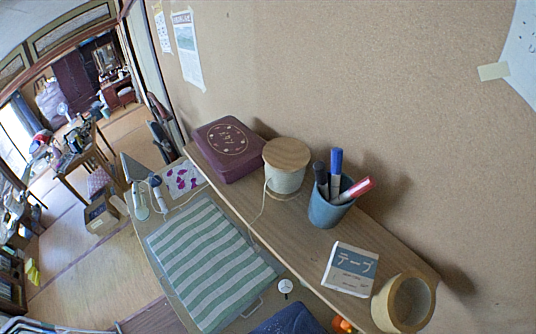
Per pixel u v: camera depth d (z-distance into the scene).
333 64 0.232
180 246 0.644
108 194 1.419
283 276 0.582
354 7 0.155
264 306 0.514
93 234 1.411
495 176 0.109
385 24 0.143
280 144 0.332
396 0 0.113
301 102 0.324
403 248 0.275
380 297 0.204
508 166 0.089
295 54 0.270
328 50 0.224
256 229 0.321
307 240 0.304
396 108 0.196
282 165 0.298
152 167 2.039
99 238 1.392
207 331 0.443
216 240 0.666
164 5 0.492
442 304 0.233
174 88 0.921
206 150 0.387
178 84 0.828
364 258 0.254
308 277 0.262
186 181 0.865
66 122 3.321
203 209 0.755
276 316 0.452
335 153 0.265
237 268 0.596
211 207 0.761
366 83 0.211
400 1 0.111
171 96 1.068
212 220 0.722
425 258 0.250
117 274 1.185
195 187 0.843
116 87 3.005
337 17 0.181
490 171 0.114
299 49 0.258
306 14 0.208
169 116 0.949
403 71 0.162
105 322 0.864
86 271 1.133
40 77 2.173
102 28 1.745
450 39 0.095
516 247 0.081
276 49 0.292
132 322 0.931
